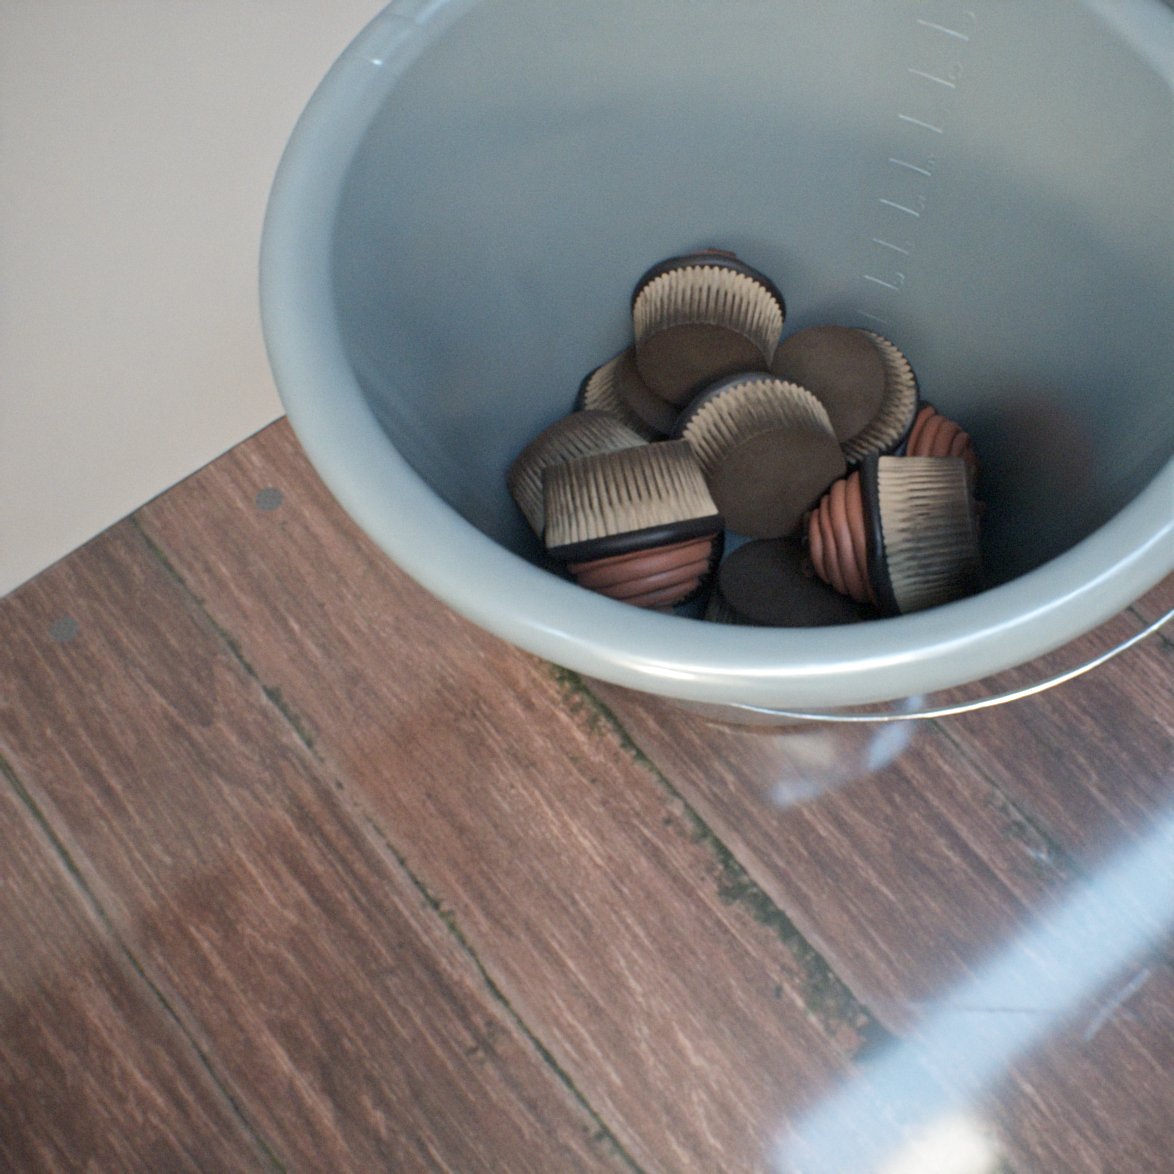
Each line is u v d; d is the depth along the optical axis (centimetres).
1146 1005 50.2
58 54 37.2
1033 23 37.8
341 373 30.8
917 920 51.4
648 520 39.3
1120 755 54.1
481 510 41.6
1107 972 50.7
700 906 51.5
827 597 44.2
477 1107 48.6
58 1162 47.7
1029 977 50.6
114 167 42.0
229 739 54.1
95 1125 48.2
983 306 49.7
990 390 52.6
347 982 50.3
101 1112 48.4
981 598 28.7
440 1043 49.5
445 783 53.4
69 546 56.9
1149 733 54.4
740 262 47.2
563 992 50.3
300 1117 48.4
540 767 53.7
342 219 33.5
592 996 50.2
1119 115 37.4
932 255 49.8
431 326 40.3
